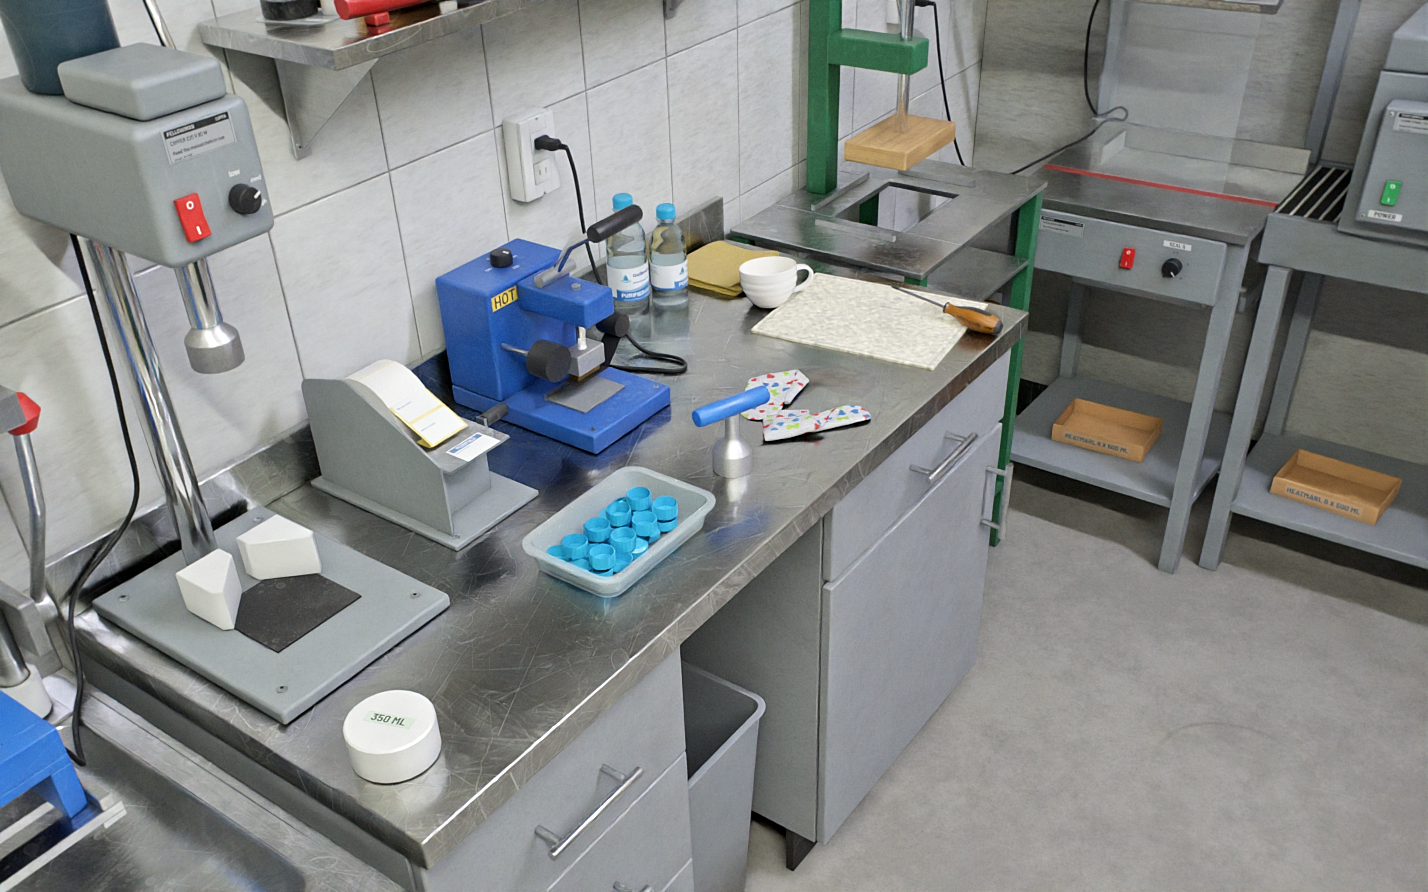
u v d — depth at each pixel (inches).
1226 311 98.25
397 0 54.42
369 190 66.76
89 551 59.34
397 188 68.21
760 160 95.07
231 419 64.33
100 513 60.12
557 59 74.81
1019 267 99.73
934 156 117.73
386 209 68.05
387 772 49.81
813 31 91.97
